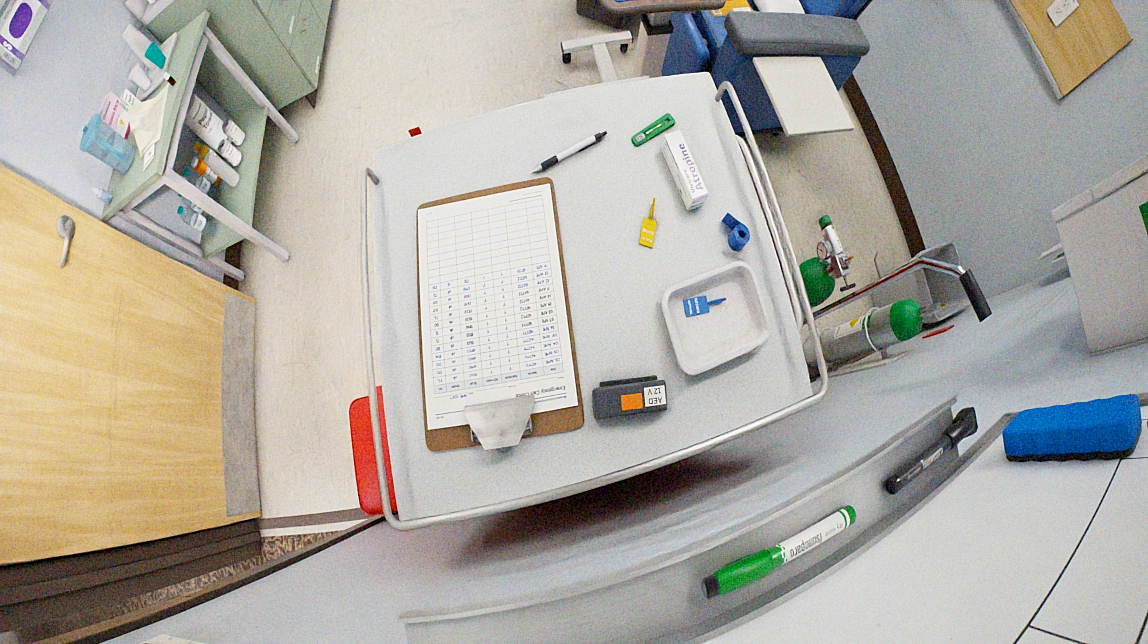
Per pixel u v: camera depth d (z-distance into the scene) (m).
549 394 0.478
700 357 0.486
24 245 0.386
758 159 0.501
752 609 0.194
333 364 1.423
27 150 0.419
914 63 1.202
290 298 1.490
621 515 0.559
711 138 0.564
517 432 0.456
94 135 0.598
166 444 0.858
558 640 0.204
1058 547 0.078
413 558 0.564
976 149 0.992
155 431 0.820
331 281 1.502
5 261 0.328
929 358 0.680
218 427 1.130
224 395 1.194
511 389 0.480
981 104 0.912
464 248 0.522
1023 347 0.356
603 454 0.467
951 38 0.962
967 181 1.074
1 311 0.315
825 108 0.945
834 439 0.500
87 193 0.673
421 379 0.487
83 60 0.591
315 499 1.303
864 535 0.206
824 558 0.208
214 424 1.111
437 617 0.200
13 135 0.361
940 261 0.470
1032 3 0.549
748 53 0.980
